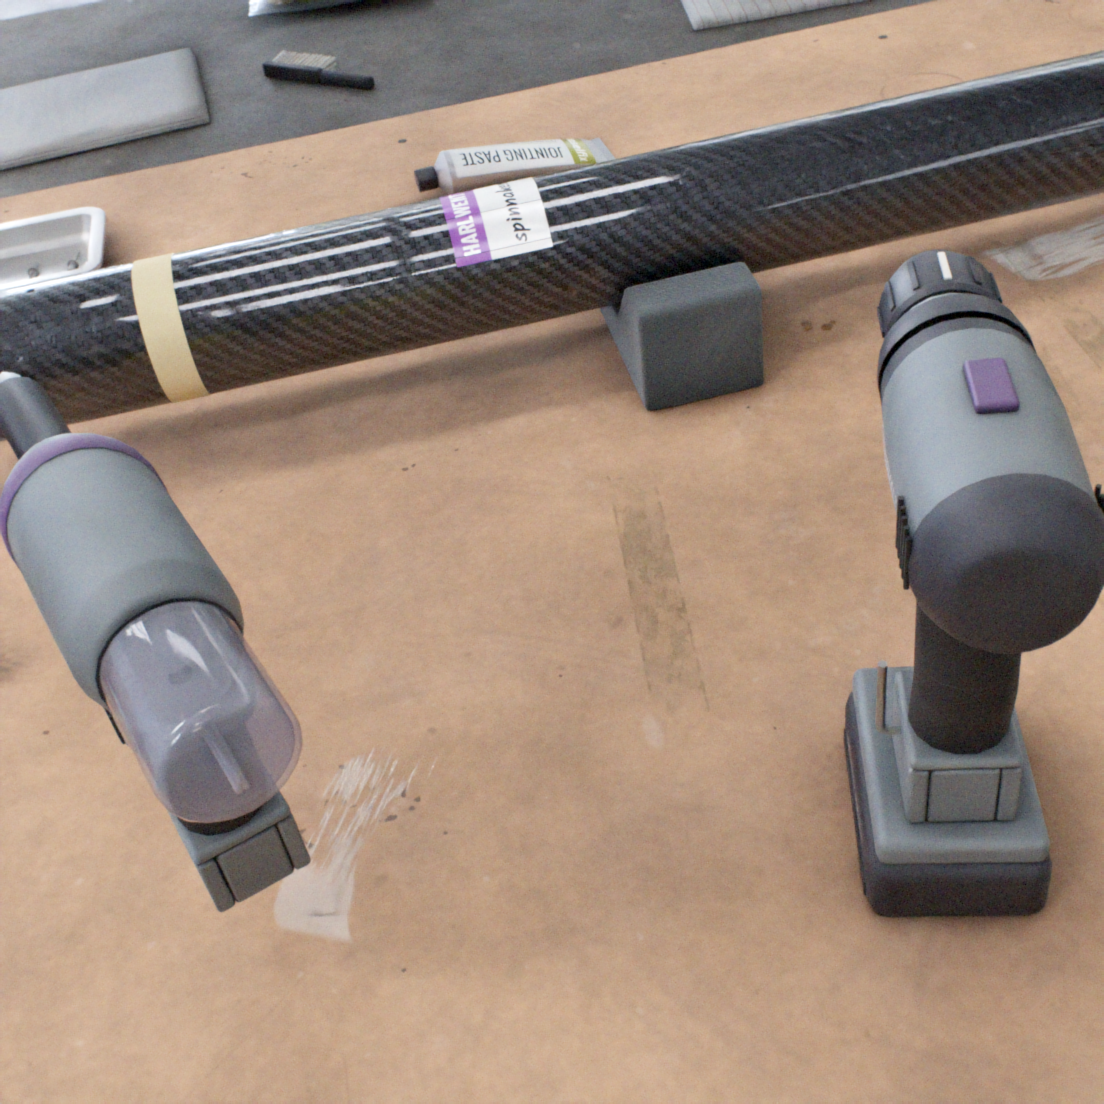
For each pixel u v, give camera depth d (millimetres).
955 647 500
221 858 559
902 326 506
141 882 661
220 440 927
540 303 866
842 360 901
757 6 2874
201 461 911
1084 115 865
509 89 2760
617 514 815
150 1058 591
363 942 619
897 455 467
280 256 840
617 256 854
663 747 679
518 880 632
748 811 644
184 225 1169
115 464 486
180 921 641
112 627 429
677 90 1240
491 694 721
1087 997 556
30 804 707
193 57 3094
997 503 414
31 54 3255
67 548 451
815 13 2834
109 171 2716
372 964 610
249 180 1218
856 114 871
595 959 597
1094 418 823
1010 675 509
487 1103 556
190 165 1257
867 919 594
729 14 2861
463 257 842
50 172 2747
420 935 618
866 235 883
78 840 685
